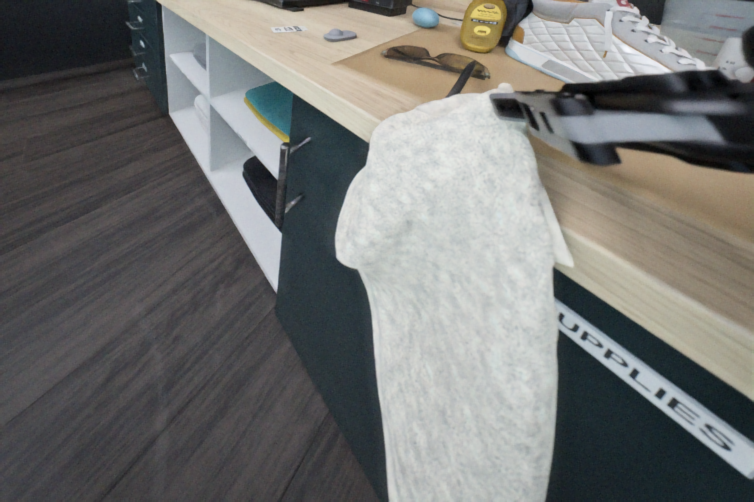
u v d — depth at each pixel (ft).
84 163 2.703
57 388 1.338
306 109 1.063
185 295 1.738
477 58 1.291
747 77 1.131
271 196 2.083
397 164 0.570
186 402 1.328
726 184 0.576
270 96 2.159
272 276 1.673
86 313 1.616
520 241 0.430
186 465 1.166
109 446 1.195
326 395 1.212
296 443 1.241
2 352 1.438
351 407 1.079
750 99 0.221
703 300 0.356
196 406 1.319
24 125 3.174
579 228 0.445
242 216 2.040
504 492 0.394
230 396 1.357
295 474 1.166
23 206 2.223
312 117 1.040
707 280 0.381
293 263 1.292
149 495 1.096
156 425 1.257
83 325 1.564
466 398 0.461
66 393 1.325
